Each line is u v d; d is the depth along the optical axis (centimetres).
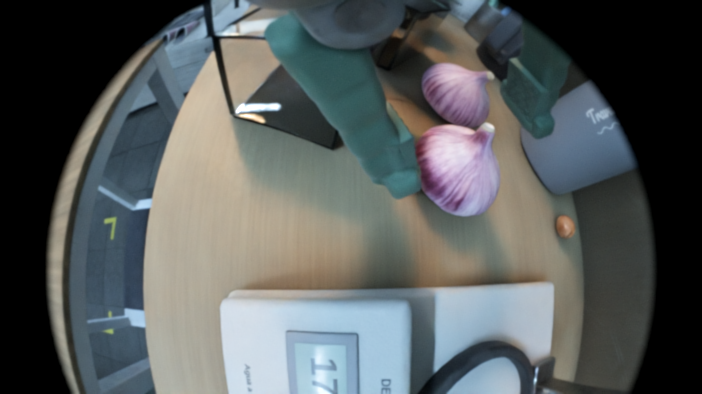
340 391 7.7
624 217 12.4
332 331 8.1
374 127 6.4
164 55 16.3
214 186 12.6
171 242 11.8
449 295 13.0
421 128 16.0
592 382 15.8
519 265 17.0
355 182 14.4
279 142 13.6
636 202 9.7
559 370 18.2
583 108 8.8
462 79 12.4
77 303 12.2
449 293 13.0
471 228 16.1
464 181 11.9
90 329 41.0
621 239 13.4
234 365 8.7
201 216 12.3
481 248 16.1
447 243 15.5
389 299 8.1
